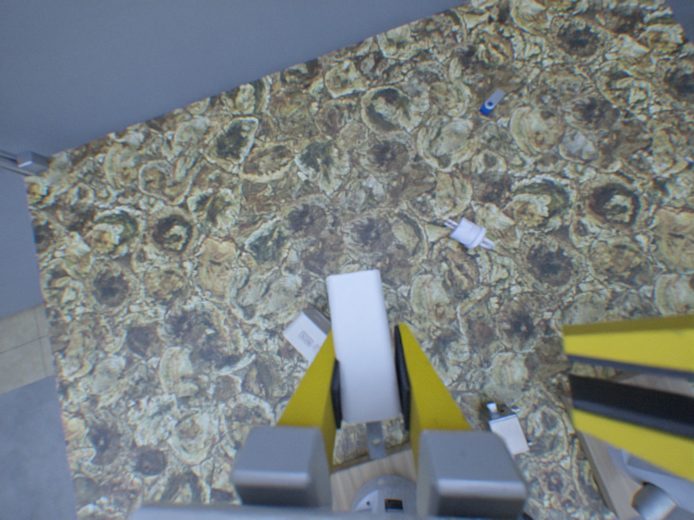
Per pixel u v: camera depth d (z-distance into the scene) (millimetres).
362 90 437
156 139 454
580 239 381
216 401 390
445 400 65
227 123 447
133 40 389
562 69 415
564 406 353
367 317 85
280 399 383
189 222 429
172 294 416
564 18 426
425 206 404
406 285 391
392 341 382
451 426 58
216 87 509
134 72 431
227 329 402
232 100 452
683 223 373
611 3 423
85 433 398
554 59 419
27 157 437
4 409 1203
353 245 404
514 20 432
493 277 383
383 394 80
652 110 397
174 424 390
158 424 392
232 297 408
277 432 56
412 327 382
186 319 409
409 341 89
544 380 361
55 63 382
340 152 425
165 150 450
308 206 418
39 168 453
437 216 400
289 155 431
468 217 397
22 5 316
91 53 386
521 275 380
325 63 448
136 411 397
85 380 408
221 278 413
